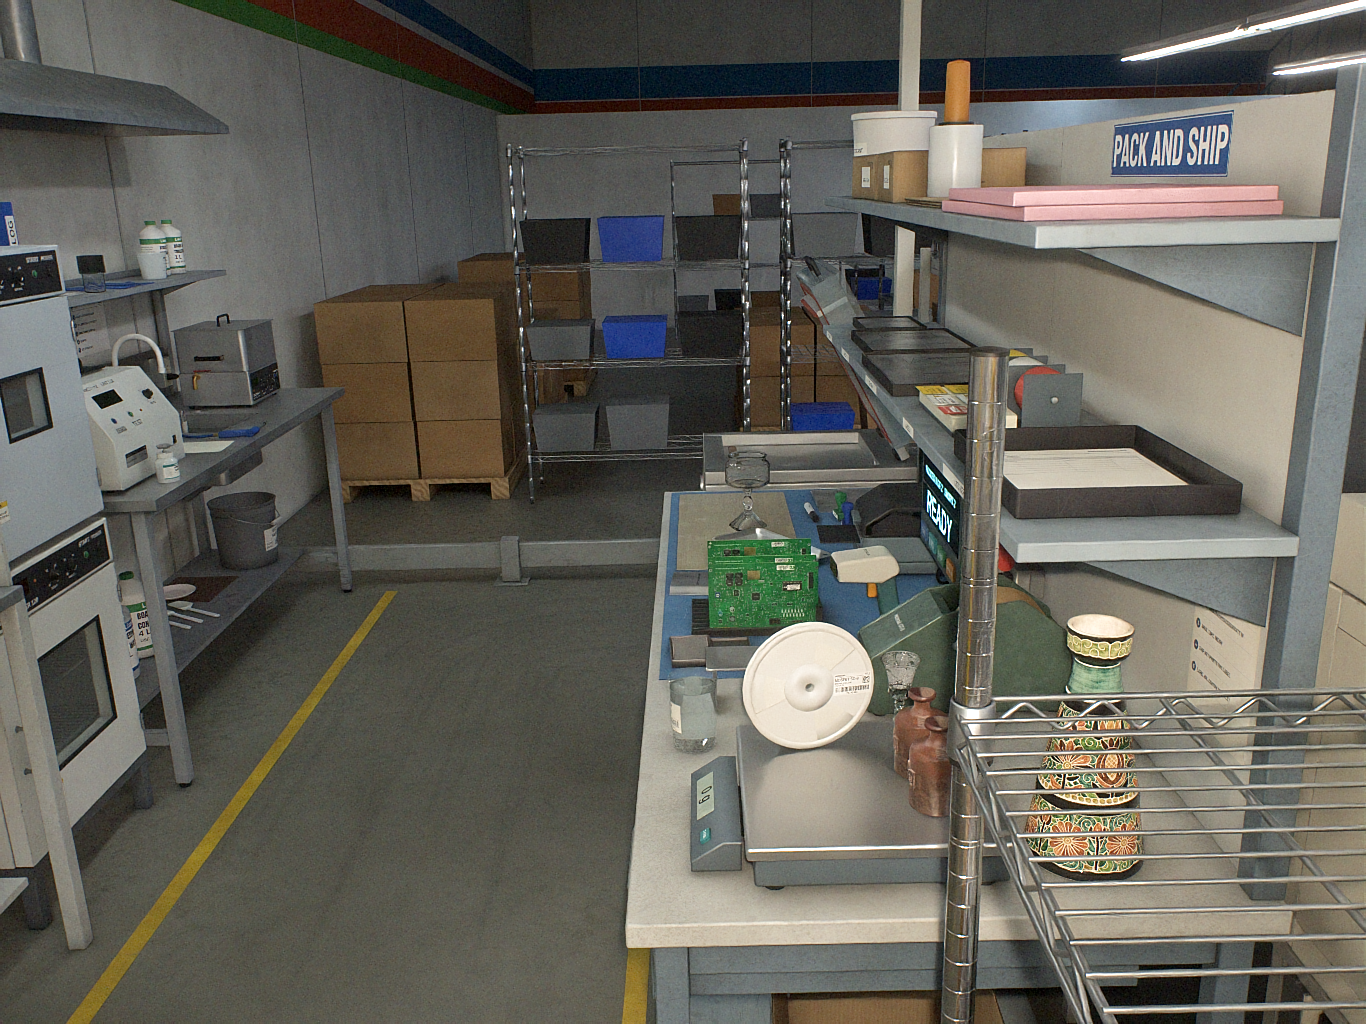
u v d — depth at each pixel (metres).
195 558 4.968
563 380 9.037
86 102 3.519
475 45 12.029
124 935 2.784
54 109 3.269
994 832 0.723
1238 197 1.191
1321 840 1.441
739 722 1.798
